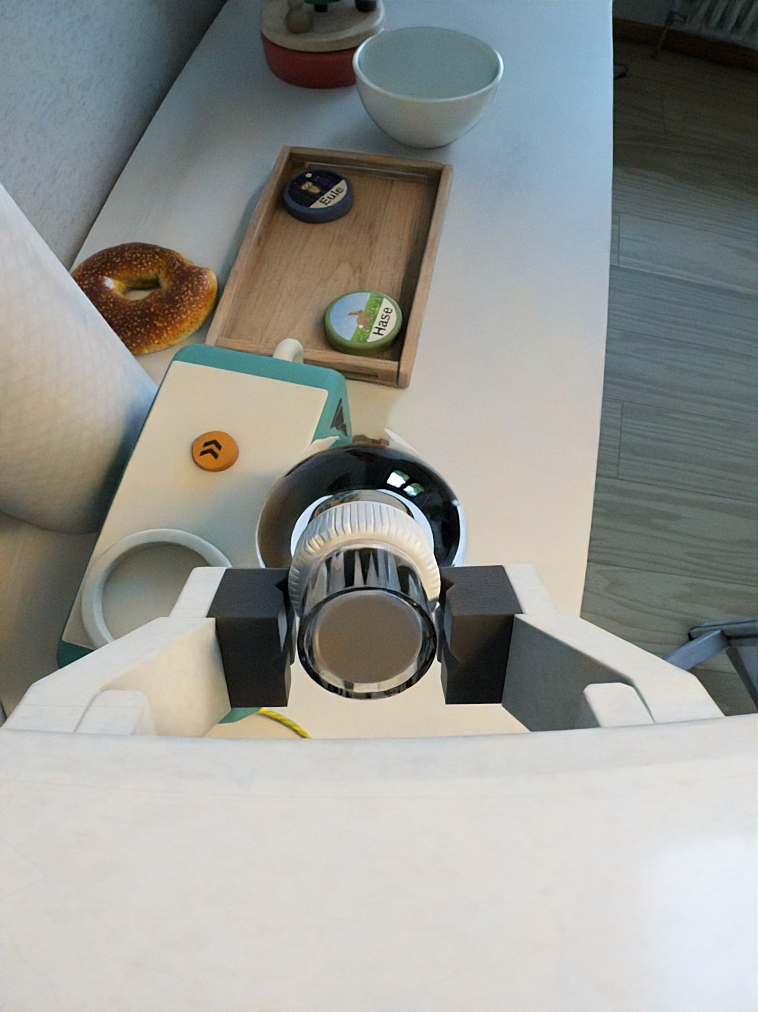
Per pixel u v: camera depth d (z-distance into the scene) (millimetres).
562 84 493
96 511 334
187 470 269
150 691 71
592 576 1149
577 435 391
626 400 1258
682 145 1497
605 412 1249
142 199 443
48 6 325
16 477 259
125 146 474
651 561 1159
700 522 1184
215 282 404
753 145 1513
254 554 259
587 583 1145
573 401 398
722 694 1086
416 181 443
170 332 387
